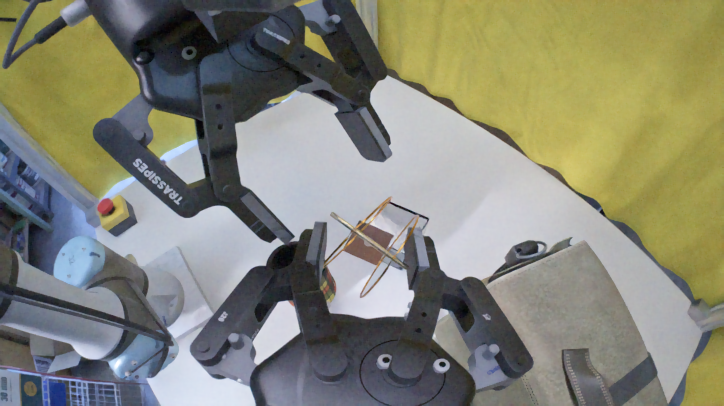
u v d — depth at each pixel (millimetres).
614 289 188
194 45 102
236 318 117
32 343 867
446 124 709
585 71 398
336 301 483
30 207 1564
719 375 220
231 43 110
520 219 546
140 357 258
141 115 105
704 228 328
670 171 357
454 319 145
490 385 100
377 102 772
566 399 148
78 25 353
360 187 612
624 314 174
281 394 91
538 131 575
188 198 119
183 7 78
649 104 331
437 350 110
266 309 144
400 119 726
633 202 458
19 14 246
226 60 105
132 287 320
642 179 417
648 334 376
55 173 473
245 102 122
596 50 354
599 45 344
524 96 573
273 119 758
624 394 137
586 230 518
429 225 553
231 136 118
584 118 470
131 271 377
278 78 127
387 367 100
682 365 318
